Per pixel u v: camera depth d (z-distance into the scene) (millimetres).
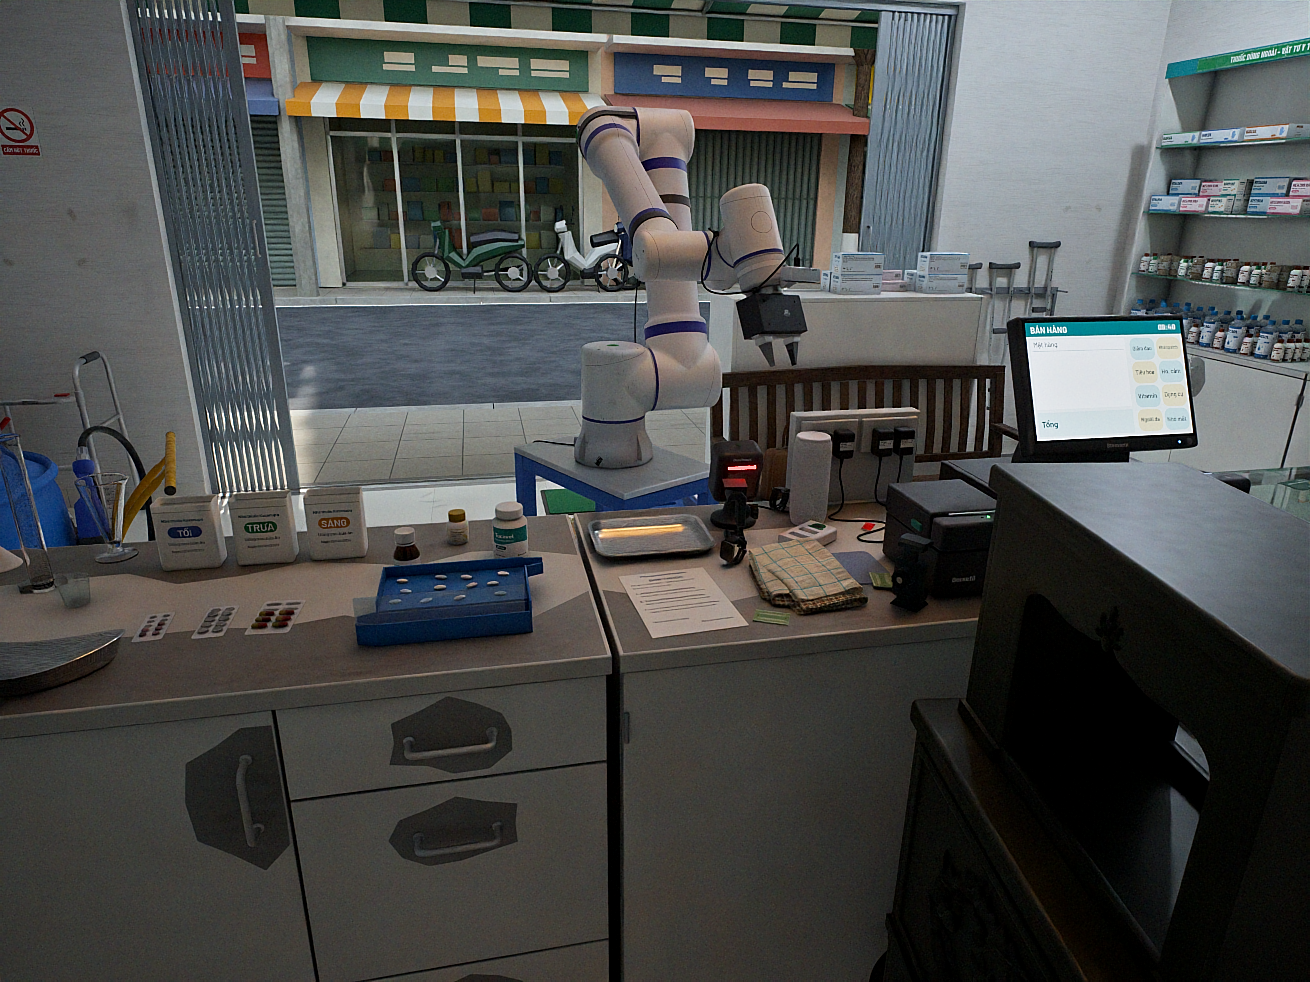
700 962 1379
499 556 1424
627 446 2030
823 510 1588
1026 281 4924
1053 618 1059
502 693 1134
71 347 3956
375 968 1239
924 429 3619
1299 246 3905
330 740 1102
